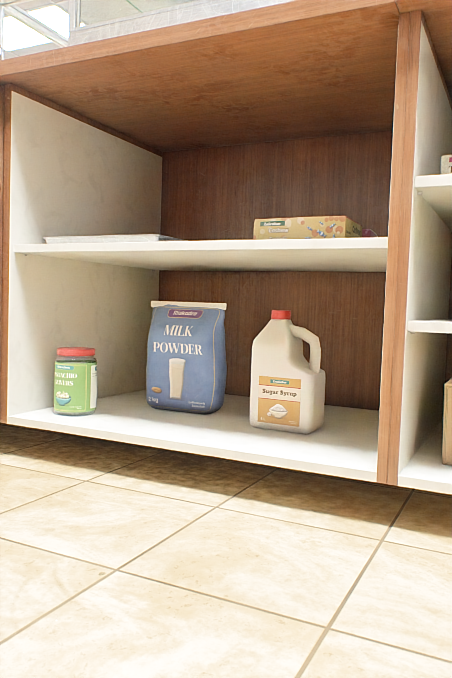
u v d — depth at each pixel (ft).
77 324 5.286
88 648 2.121
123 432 4.170
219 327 4.875
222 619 2.347
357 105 4.710
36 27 9.077
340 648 2.174
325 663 2.079
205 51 3.802
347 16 3.285
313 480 4.283
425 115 3.473
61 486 3.948
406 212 3.249
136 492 3.877
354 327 5.521
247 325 5.997
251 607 2.448
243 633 2.252
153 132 5.651
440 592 2.636
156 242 4.005
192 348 4.876
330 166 5.567
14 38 20.247
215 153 6.087
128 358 6.007
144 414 4.866
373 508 3.722
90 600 2.460
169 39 3.711
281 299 5.828
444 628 2.337
